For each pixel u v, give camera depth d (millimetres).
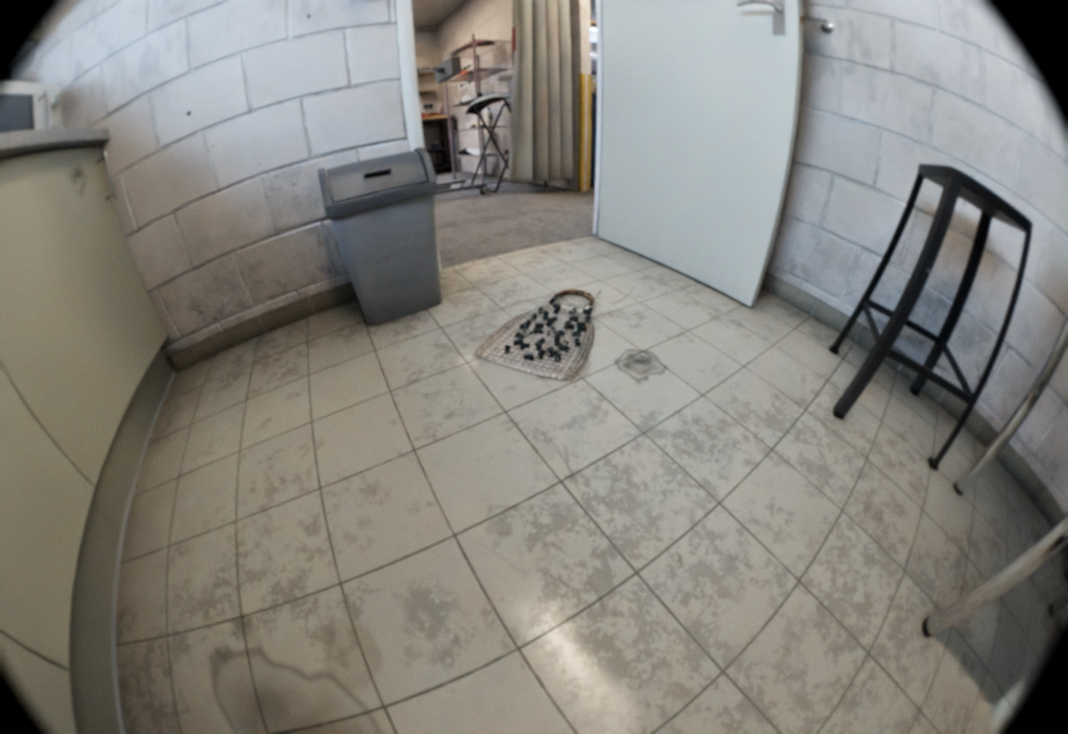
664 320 971
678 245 1205
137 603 294
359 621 380
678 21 696
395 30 680
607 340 895
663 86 909
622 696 301
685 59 776
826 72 541
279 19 478
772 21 462
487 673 335
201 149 593
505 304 1068
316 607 387
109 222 463
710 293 1120
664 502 523
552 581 436
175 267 724
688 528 481
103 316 454
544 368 802
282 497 536
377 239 848
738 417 658
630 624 377
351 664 329
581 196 2525
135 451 546
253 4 395
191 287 791
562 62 1956
